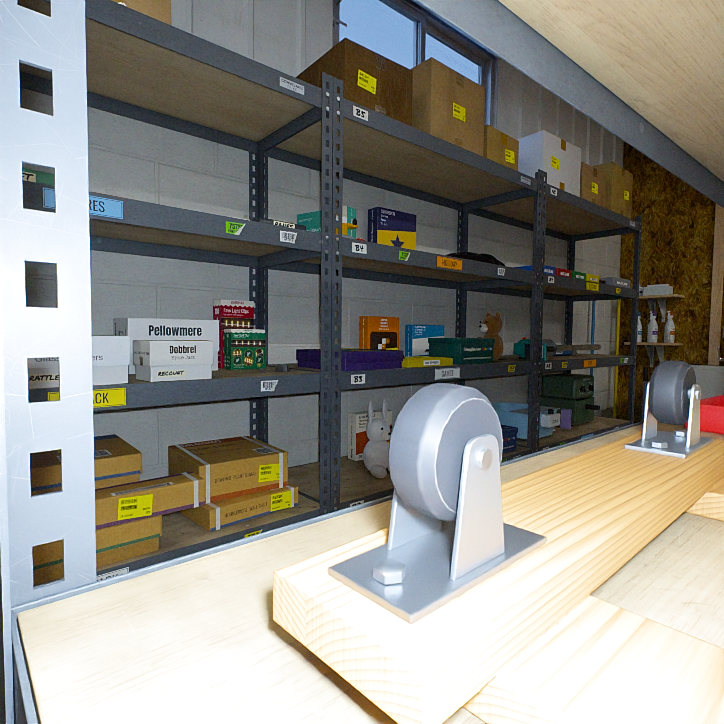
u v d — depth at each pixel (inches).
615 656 6.09
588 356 114.35
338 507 59.56
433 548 7.27
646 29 17.48
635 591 8.98
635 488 10.62
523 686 5.55
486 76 109.90
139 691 6.36
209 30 65.46
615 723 5.03
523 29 17.20
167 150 62.34
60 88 8.29
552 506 9.45
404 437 6.48
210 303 67.07
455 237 101.30
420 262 67.34
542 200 87.59
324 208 56.05
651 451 13.86
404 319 92.43
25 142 8.01
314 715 5.99
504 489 10.46
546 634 6.52
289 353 75.87
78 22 8.42
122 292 59.63
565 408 113.58
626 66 19.88
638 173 151.73
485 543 6.80
